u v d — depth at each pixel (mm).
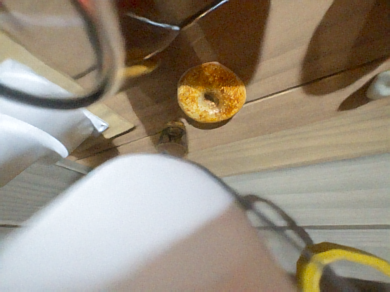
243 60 148
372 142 162
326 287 127
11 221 257
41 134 149
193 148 293
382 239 134
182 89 151
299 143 203
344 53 141
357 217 152
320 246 87
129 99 192
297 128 225
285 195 199
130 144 285
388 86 144
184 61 150
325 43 134
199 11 118
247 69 156
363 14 117
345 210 160
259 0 111
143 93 184
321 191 184
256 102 193
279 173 226
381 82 149
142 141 275
